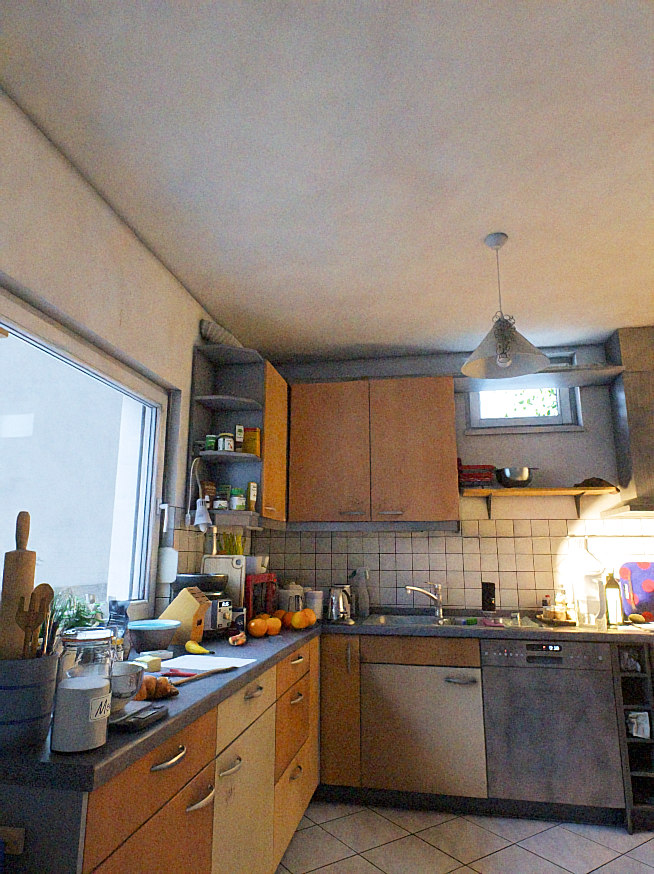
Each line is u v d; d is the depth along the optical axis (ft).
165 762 3.885
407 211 7.138
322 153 6.118
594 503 10.934
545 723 8.648
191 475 8.867
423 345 11.656
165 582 8.221
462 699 8.940
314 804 9.106
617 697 8.535
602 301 9.619
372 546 11.565
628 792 8.259
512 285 9.067
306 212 7.168
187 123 5.702
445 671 9.073
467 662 9.035
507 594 10.878
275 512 10.235
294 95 5.349
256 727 6.071
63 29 4.689
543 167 6.321
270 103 5.445
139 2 4.457
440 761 8.817
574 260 8.296
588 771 8.408
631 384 10.448
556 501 11.075
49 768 3.138
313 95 5.348
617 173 6.415
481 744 8.756
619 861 7.434
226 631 8.353
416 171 6.396
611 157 6.159
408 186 6.656
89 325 6.536
